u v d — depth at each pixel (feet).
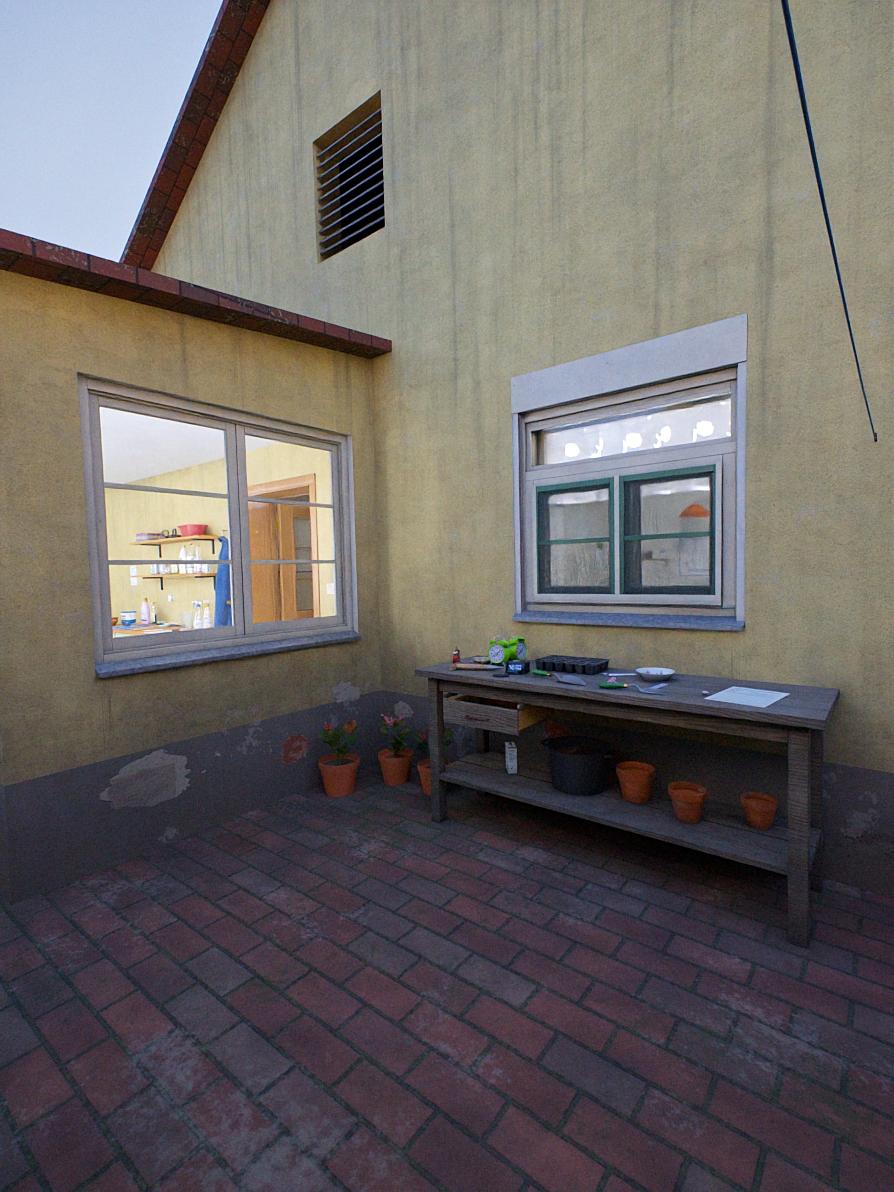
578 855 8.629
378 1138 4.433
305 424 11.363
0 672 7.575
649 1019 5.513
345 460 12.367
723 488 8.546
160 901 7.697
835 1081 4.846
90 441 8.486
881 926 6.854
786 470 7.888
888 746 7.367
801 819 6.415
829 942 6.579
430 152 11.390
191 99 15.231
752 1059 5.062
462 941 6.705
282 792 11.065
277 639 11.074
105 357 8.510
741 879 7.898
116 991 6.066
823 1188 4.041
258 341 10.512
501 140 10.380
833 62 7.352
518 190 10.220
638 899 7.469
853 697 7.564
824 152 7.450
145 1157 4.351
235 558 10.472
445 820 9.929
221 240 16.123
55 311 8.011
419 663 12.351
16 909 7.625
